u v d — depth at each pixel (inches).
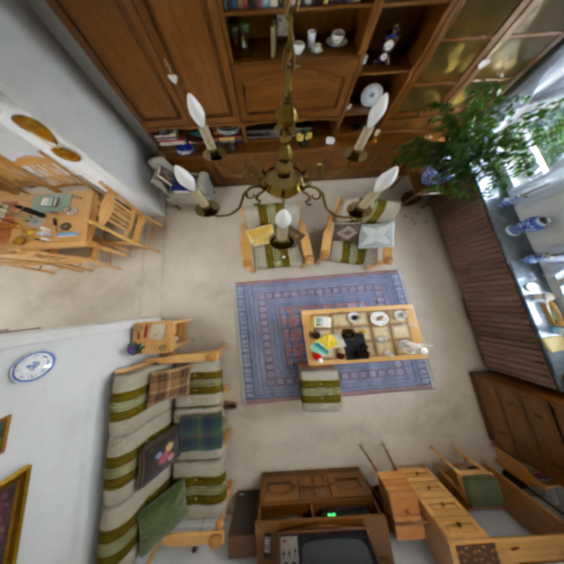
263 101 76.91
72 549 53.81
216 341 101.16
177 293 107.47
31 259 81.45
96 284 109.40
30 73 55.98
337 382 81.24
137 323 82.55
